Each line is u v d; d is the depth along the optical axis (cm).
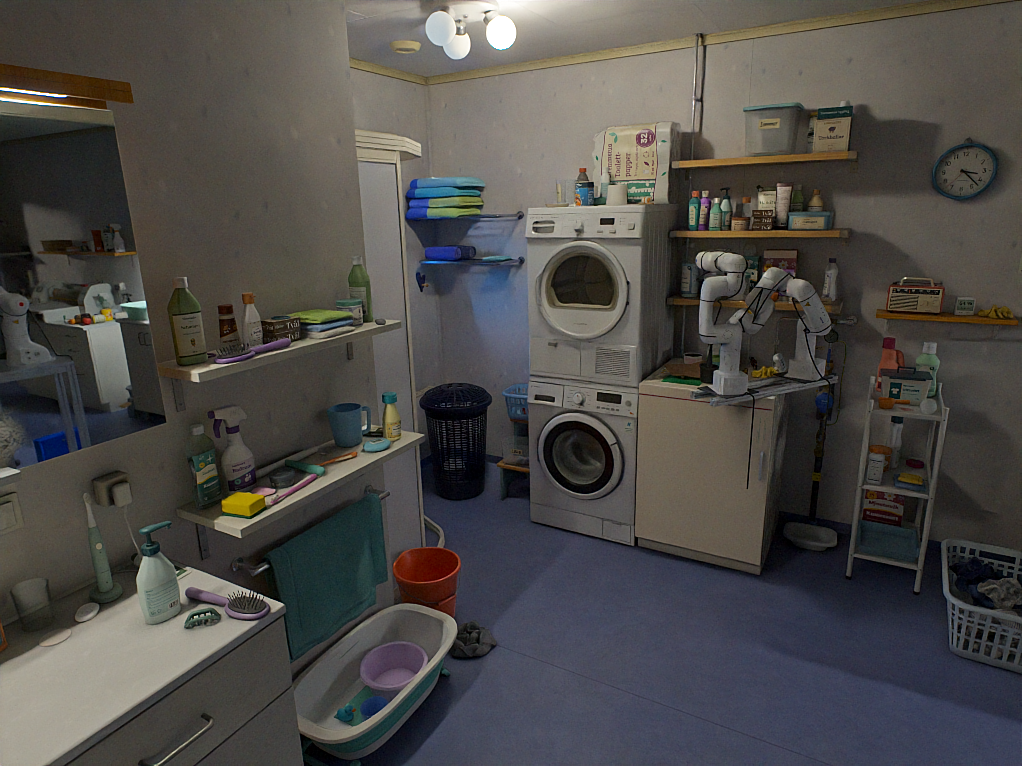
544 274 315.1
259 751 142.0
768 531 306.4
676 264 346.7
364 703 213.7
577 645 256.6
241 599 141.8
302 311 196.3
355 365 225.7
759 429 278.2
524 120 370.2
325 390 214.4
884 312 294.9
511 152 379.1
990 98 265.9
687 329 352.2
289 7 185.6
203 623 137.2
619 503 325.1
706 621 269.1
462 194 375.4
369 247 246.4
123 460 157.9
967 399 295.3
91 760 109.4
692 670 241.2
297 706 205.7
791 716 218.5
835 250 307.4
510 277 399.7
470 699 229.9
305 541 199.7
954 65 269.1
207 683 128.2
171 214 161.7
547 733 214.2
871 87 285.1
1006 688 228.3
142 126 153.1
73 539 149.7
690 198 329.6
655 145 311.9
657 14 276.1
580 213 321.1
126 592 149.3
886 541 302.0
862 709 220.7
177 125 160.6
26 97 119.6
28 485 140.3
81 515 150.7
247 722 138.5
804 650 250.3
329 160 205.0
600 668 243.5
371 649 239.9
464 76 381.0
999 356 285.4
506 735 213.9
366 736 196.7
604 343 309.2
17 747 106.3
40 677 122.4
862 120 289.6
